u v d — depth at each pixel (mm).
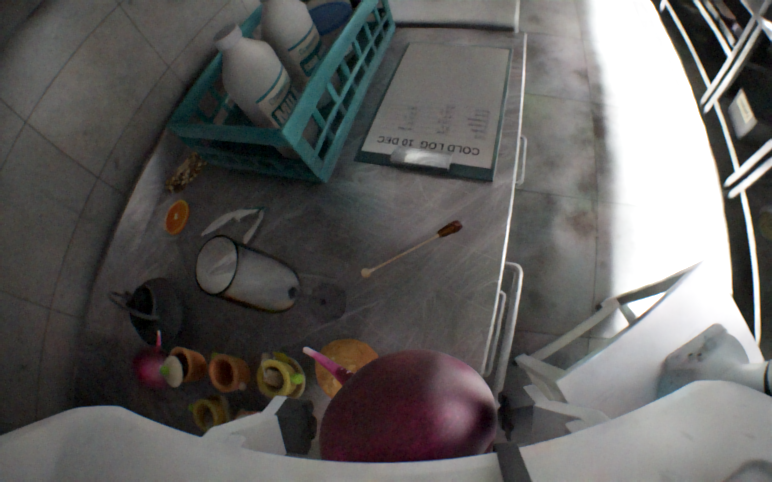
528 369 734
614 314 1028
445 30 648
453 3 690
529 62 1760
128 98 438
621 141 1412
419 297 380
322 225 448
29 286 212
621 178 1314
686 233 1127
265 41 403
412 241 419
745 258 995
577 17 1969
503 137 486
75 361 268
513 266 477
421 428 77
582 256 1169
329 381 314
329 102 555
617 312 1029
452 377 98
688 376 333
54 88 264
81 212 348
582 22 1933
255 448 64
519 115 504
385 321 368
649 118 1460
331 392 308
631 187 1284
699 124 1398
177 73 553
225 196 500
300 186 488
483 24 642
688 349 400
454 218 429
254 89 359
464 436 79
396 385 90
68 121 306
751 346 365
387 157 489
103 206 402
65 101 293
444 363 106
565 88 1626
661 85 1570
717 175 1231
